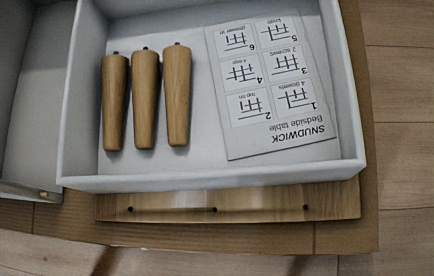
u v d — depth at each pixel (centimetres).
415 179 69.4
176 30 55.4
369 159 47.8
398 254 66.1
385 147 72.3
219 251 47.9
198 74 52.7
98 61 53.9
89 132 49.9
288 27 52.1
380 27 79.5
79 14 48.2
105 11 55.7
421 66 75.4
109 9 55.2
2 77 56.2
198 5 56.0
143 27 56.7
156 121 51.9
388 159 71.5
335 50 43.6
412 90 74.4
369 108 49.6
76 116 46.5
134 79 50.3
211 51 53.0
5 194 43.8
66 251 77.6
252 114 49.5
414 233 66.5
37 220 53.4
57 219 52.9
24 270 78.0
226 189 48.2
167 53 50.0
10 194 42.2
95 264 75.7
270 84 50.2
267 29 52.6
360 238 45.2
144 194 49.8
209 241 48.5
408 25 78.5
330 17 44.0
